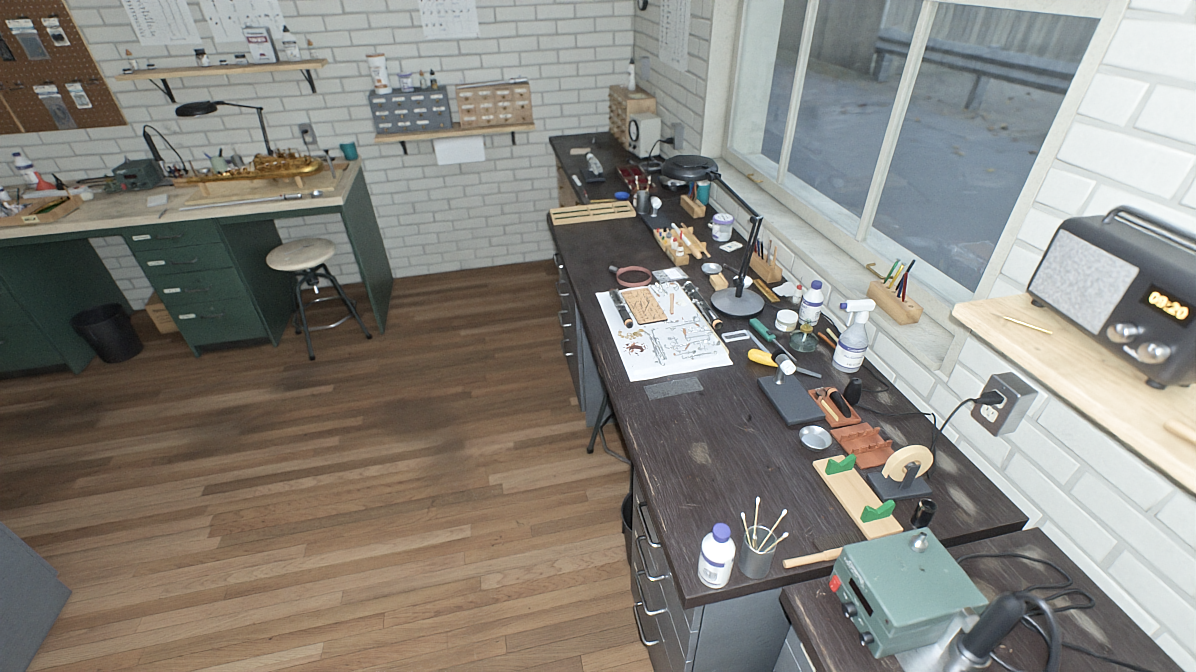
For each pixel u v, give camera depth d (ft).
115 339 9.727
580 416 8.509
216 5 8.822
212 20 8.922
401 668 5.581
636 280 6.178
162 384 9.417
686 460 4.008
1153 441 2.166
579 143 10.541
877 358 4.852
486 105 10.061
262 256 10.178
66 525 7.107
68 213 8.451
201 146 9.955
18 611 5.672
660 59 9.167
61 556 6.737
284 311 10.808
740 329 5.345
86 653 5.783
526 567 6.456
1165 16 2.514
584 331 7.224
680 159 5.588
